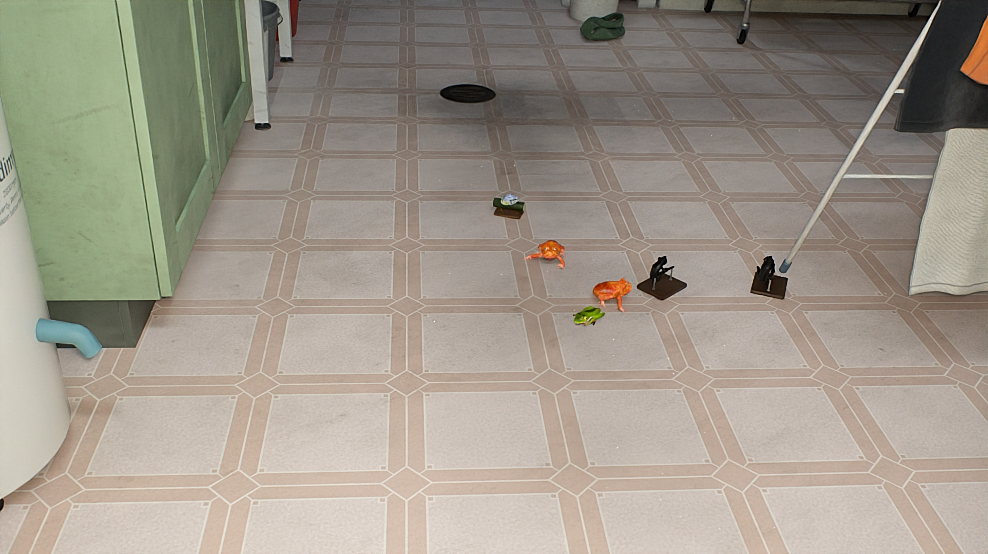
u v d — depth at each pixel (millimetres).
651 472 1301
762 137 2413
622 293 1669
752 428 1393
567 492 1260
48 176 1351
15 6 1232
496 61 2871
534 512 1226
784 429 1394
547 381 1473
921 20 3519
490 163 2199
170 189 1484
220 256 1771
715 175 2191
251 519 1195
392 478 1270
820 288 1758
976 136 1421
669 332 1608
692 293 1723
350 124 2376
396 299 1664
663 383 1481
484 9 3393
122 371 1451
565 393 1448
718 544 1190
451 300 1669
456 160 2206
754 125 2485
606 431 1374
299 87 2599
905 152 2364
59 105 1301
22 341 1133
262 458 1294
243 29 2096
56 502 1206
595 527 1207
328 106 2480
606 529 1205
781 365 1536
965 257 1514
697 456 1334
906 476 1314
